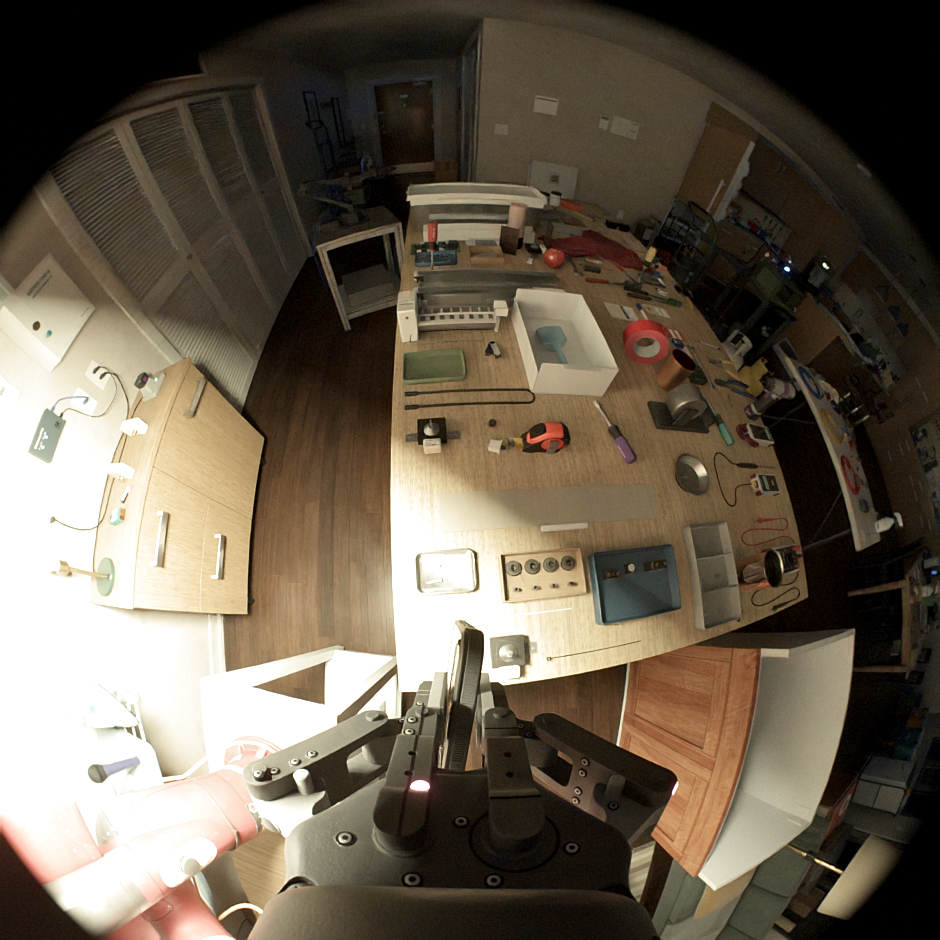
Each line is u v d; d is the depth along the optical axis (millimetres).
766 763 634
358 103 1363
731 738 530
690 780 622
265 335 1720
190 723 876
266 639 1271
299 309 1853
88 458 530
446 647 540
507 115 973
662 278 890
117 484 619
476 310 691
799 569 579
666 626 549
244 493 1219
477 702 121
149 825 127
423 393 668
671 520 608
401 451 636
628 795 60
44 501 347
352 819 52
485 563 580
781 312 1033
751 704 507
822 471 1620
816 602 1315
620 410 678
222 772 311
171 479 755
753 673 536
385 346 1712
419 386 681
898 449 1285
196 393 807
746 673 562
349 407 1588
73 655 399
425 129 2109
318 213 1981
